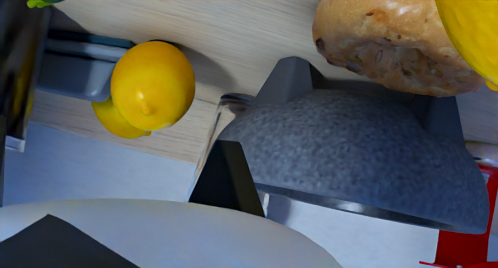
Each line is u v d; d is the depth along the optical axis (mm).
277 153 265
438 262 440
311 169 253
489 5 82
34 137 510
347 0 182
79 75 375
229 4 254
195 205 57
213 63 376
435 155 259
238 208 78
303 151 259
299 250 59
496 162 404
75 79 375
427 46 177
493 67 91
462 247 446
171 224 51
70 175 514
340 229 566
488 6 82
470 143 417
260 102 316
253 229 57
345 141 256
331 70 324
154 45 327
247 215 60
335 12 188
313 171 253
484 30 86
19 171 504
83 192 515
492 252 604
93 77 372
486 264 387
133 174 527
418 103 287
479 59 93
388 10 172
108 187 521
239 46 321
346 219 568
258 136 280
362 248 569
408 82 233
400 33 176
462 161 270
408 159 251
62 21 350
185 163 539
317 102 284
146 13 296
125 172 526
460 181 259
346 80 338
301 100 292
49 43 369
